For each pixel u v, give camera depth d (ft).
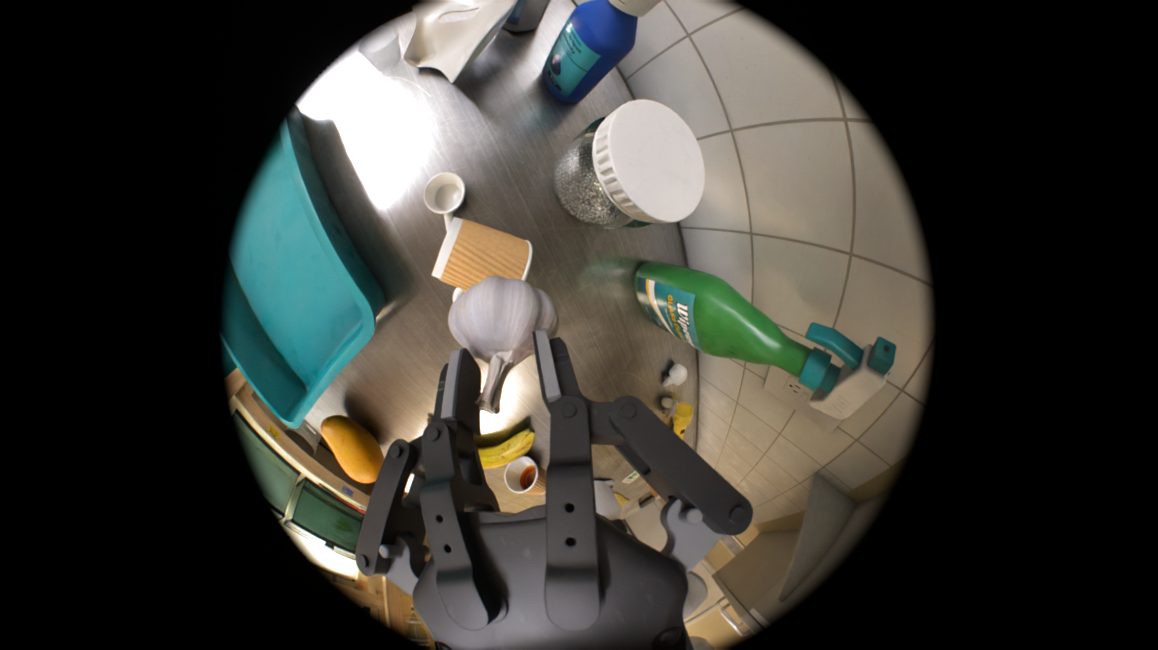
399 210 0.457
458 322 0.310
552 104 0.494
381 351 0.568
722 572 1.071
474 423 0.265
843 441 0.388
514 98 0.444
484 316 0.296
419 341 0.621
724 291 0.539
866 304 0.258
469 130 0.445
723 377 1.135
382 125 0.310
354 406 0.561
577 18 0.177
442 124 0.401
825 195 0.262
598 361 0.959
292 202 0.227
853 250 0.252
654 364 1.133
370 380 0.573
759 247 0.564
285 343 0.337
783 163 0.321
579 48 0.259
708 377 1.294
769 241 0.515
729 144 0.427
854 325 0.315
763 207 0.468
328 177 0.286
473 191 0.533
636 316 0.953
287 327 0.334
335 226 0.326
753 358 0.496
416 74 0.267
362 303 0.357
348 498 1.714
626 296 0.891
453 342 0.675
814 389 0.322
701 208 0.699
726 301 0.527
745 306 0.501
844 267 0.299
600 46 0.237
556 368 0.280
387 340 0.568
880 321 0.219
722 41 0.167
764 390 0.834
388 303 0.535
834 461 0.430
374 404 0.603
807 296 0.463
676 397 1.386
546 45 0.363
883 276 0.182
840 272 0.317
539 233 0.664
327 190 0.303
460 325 0.308
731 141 0.414
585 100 0.520
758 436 0.994
